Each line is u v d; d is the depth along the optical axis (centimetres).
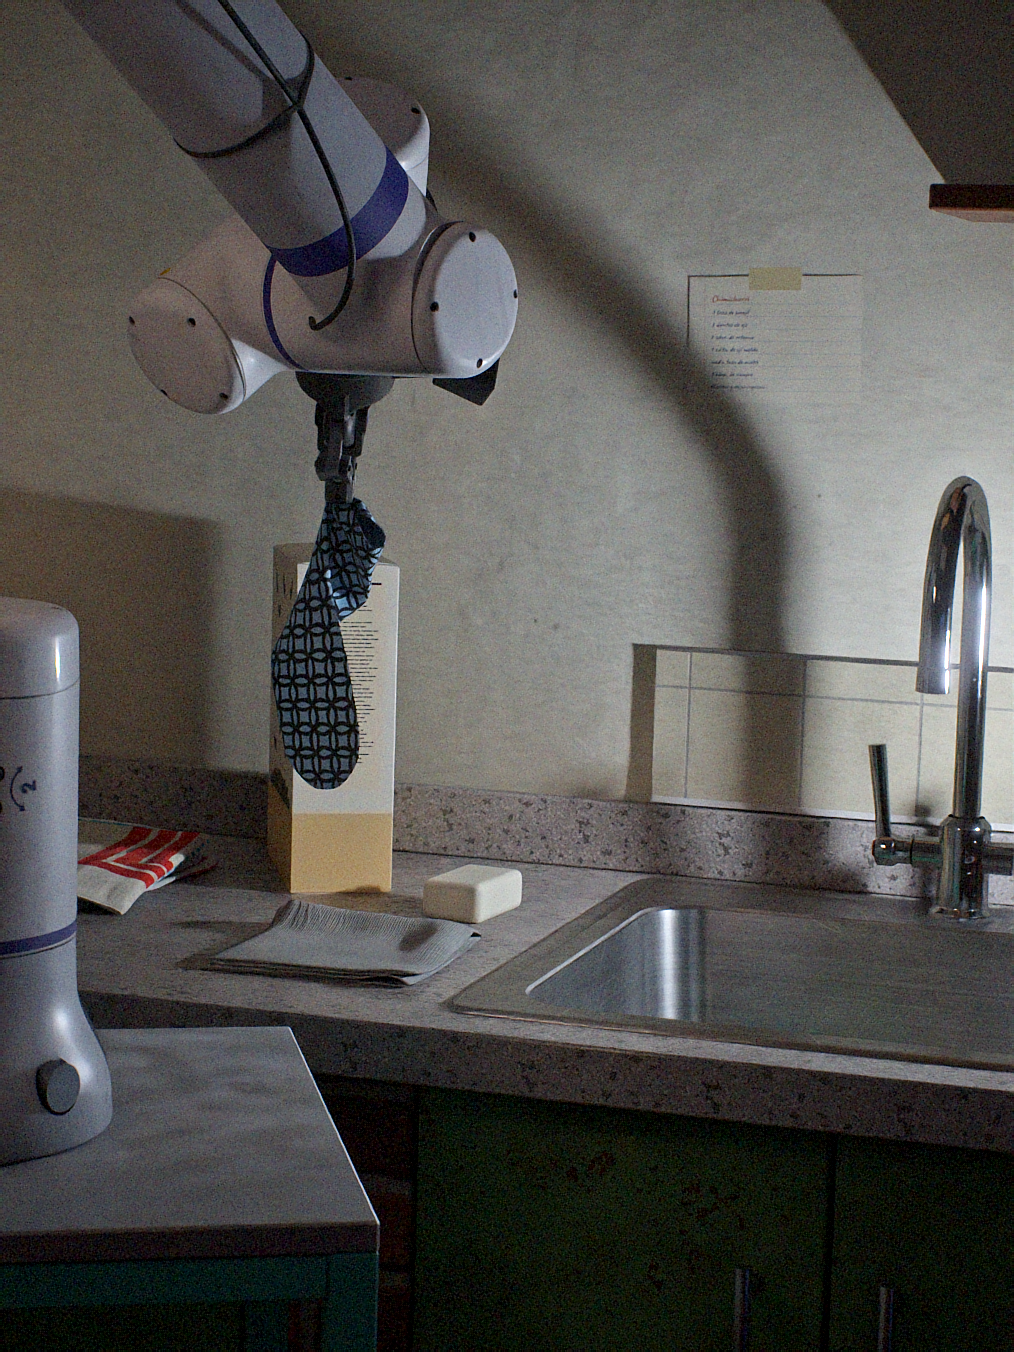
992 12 232.7
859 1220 186.0
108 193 258.3
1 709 148.7
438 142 248.3
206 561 259.2
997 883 238.1
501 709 252.0
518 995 199.7
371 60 249.3
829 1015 230.5
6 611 152.4
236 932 218.5
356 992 200.0
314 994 199.0
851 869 241.8
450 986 202.7
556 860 249.8
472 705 252.8
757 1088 183.8
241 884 237.2
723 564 244.5
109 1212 142.5
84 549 262.8
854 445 239.9
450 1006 196.1
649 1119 189.7
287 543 256.6
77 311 260.5
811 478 241.3
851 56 236.6
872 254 237.8
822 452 240.8
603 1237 191.6
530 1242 193.2
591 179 244.4
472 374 183.7
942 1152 183.8
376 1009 195.2
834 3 236.5
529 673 250.9
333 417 212.3
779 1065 183.6
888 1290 181.4
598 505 247.3
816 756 242.8
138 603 261.7
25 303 262.0
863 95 236.6
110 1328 203.8
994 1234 183.4
